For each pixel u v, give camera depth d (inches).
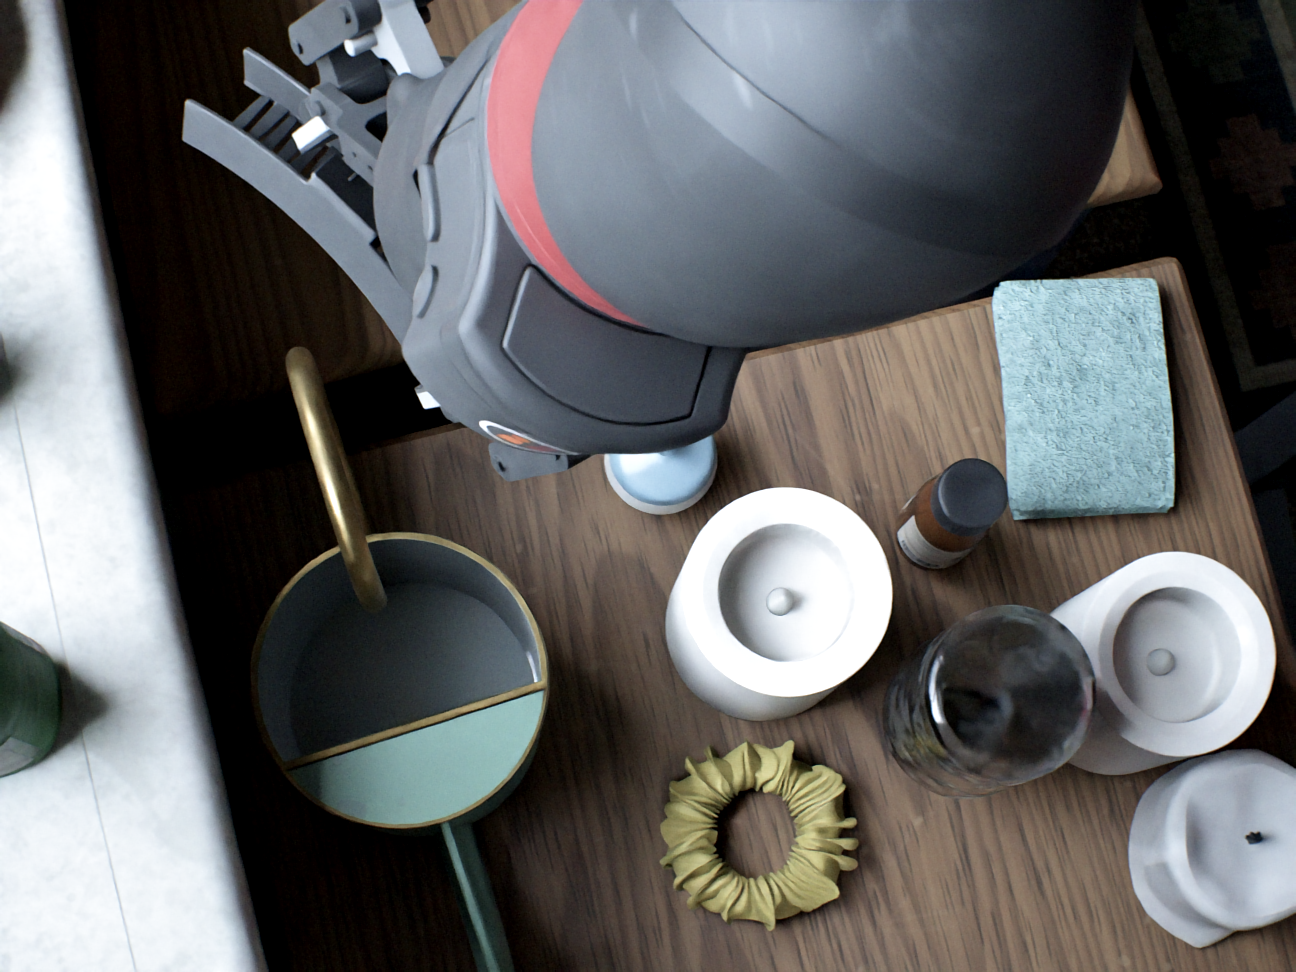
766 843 36.51
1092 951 36.42
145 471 29.39
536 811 36.42
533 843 36.32
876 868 36.51
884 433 37.89
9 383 29.28
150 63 38.09
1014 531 37.69
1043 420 37.40
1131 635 34.52
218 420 40.28
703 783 35.80
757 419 37.83
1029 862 36.65
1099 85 14.44
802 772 36.15
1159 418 37.43
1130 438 37.34
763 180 14.29
